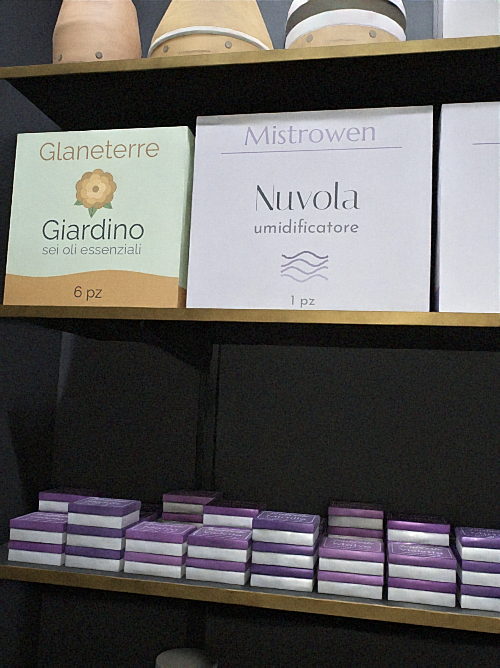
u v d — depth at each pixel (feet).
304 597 1.798
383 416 2.800
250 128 2.063
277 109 2.349
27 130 2.785
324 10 2.383
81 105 2.389
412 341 2.424
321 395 2.863
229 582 1.908
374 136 1.979
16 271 2.176
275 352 2.925
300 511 2.826
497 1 1.945
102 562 1.991
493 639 2.619
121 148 2.146
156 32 2.238
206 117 2.098
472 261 1.875
